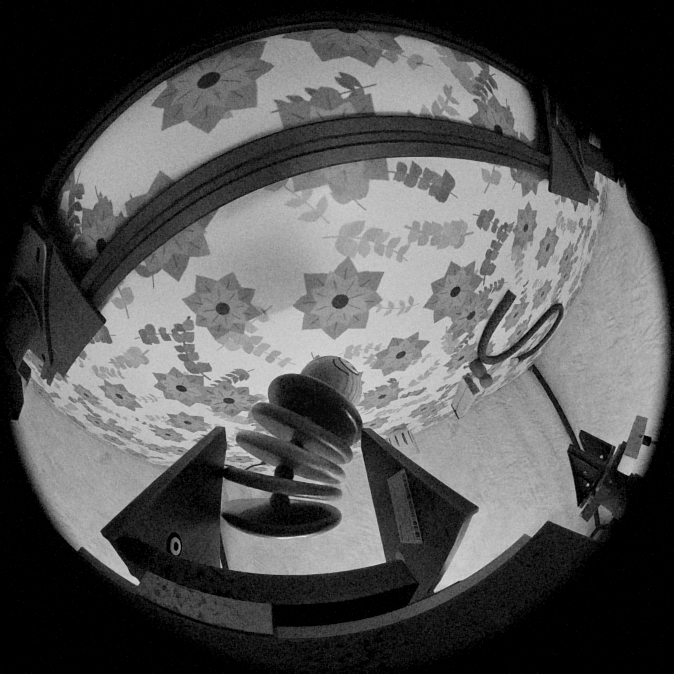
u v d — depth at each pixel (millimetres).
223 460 77
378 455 76
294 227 137
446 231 163
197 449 56
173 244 114
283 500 76
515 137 76
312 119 79
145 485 378
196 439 349
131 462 367
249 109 62
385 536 57
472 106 62
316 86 58
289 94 60
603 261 196
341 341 240
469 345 331
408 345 278
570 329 427
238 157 71
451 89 53
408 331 257
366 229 151
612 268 166
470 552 352
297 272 166
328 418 101
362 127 71
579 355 396
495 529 369
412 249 173
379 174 118
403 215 146
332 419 100
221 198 85
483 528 392
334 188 122
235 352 211
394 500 57
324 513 72
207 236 121
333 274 176
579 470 99
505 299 250
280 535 51
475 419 665
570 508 236
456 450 614
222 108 55
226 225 121
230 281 154
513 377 669
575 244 196
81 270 78
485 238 174
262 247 142
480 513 435
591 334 325
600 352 287
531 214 150
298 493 63
